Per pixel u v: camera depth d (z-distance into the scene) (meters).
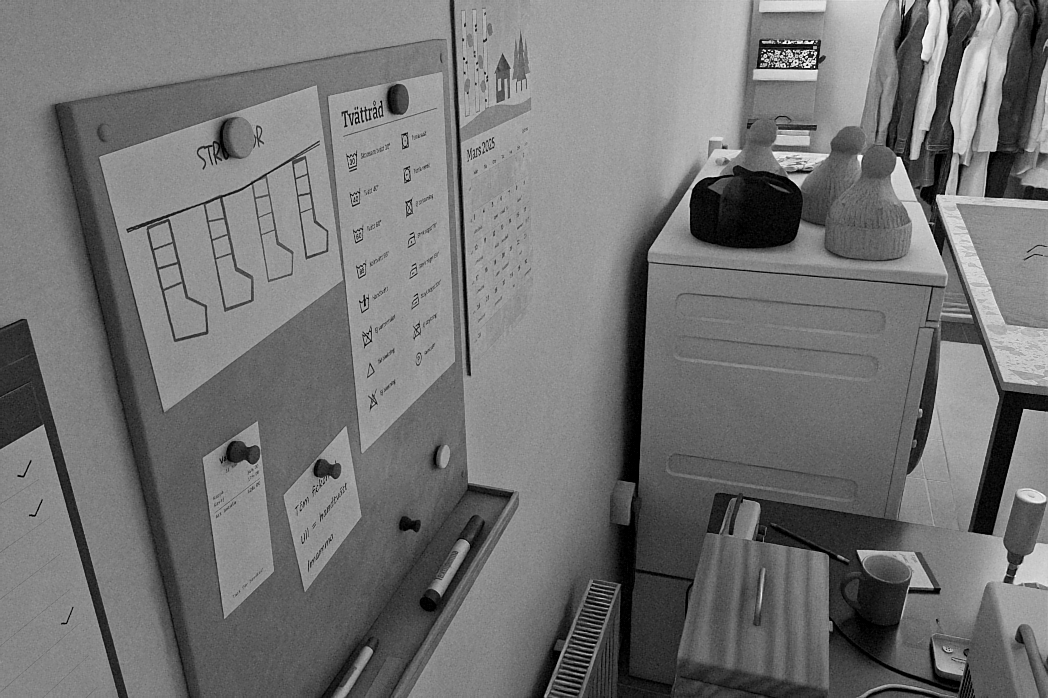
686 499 2.037
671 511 2.064
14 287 0.402
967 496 2.677
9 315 0.402
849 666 1.381
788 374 1.837
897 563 1.482
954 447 2.953
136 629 0.509
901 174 2.473
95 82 0.434
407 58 0.732
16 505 0.407
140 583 0.508
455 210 0.905
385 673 0.739
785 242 1.850
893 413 1.798
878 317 1.735
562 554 1.579
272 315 0.583
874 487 1.875
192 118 0.486
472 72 0.893
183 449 0.511
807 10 3.997
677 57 2.205
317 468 0.658
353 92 0.652
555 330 1.351
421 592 0.836
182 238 0.489
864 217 1.725
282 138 0.571
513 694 1.357
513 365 1.161
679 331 1.877
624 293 1.874
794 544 1.678
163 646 0.534
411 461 0.837
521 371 1.200
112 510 0.479
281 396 0.605
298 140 0.589
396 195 0.740
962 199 3.512
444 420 0.908
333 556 0.706
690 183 2.745
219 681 0.573
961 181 3.888
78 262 0.437
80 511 0.457
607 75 1.492
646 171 1.963
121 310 0.451
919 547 1.663
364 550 0.760
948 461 2.870
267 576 0.613
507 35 0.980
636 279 1.998
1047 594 1.102
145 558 0.509
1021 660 0.998
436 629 0.778
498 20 0.947
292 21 0.589
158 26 0.471
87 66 0.428
